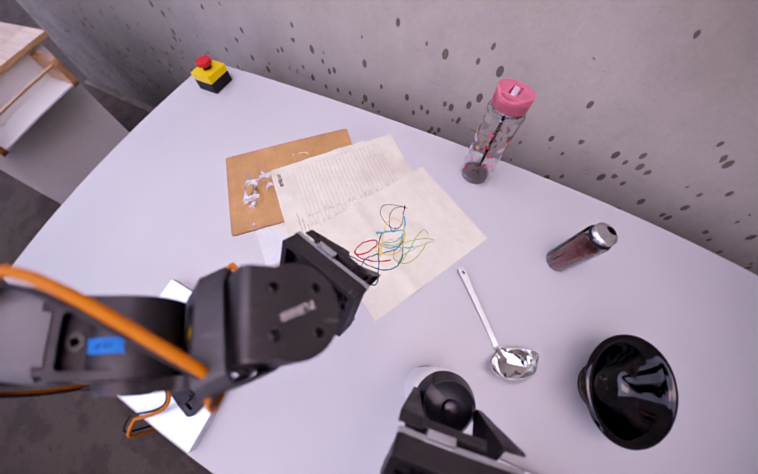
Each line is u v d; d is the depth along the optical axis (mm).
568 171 702
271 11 705
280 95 720
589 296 502
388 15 583
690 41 363
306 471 386
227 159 624
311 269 182
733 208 530
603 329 476
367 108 866
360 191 587
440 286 510
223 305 154
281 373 445
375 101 825
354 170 610
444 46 587
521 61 536
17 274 94
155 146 648
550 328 478
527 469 385
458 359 457
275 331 154
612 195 691
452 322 483
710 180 516
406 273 514
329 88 866
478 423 266
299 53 795
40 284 95
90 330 145
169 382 159
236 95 721
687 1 326
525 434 408
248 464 387
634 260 532
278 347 148
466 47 566
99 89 1858
